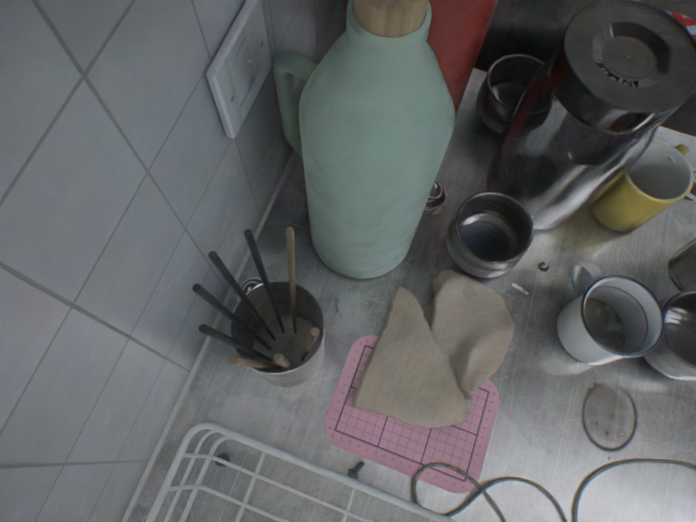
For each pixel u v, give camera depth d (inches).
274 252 26.41
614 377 24.63
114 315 15.42
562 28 27.90
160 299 18.16
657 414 24.10
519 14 28.07
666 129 29.30
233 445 23.31
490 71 26.99
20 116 9.56
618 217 25.89
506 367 24.70
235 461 23.09
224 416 23.72
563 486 23.00
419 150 15.99
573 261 26.55
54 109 10.31
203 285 21.82
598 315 25.51
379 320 25.34
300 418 23.75
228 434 18.83
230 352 24.69
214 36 15.51
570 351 24.60
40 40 9.41
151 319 18.01
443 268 26.30
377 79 14.23
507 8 28.01
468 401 22.88
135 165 13.78
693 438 23.77
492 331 24.61
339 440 23.38
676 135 29.18
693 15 24.75
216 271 22.79
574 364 24.80
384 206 18.18
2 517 13.39
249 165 22.24
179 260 18.59
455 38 20.64
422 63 14.60
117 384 17.18
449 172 28.13
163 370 20.73
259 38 17.75
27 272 11.16
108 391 16.73
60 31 9.78
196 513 22.37
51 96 10.12
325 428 23.54
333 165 16.45
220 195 20.24
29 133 9.90
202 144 17.20
